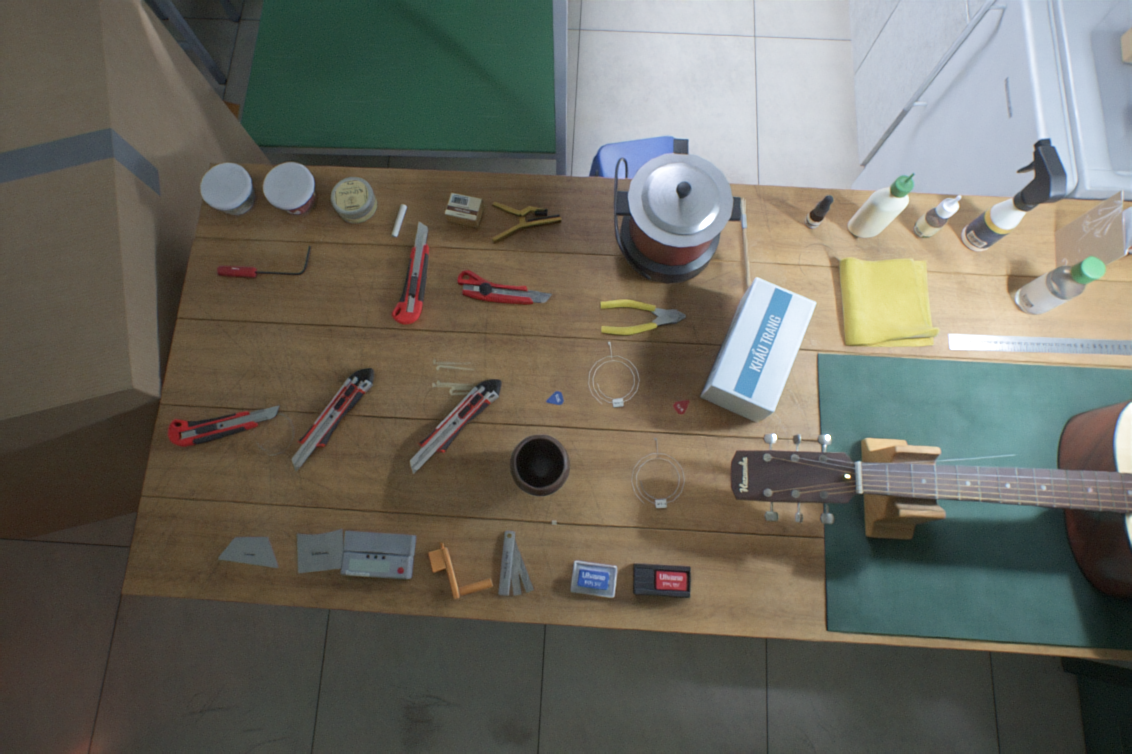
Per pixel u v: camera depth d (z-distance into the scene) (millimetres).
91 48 1176
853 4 2122
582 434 1061
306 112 1948
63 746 1755
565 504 1035
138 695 1782
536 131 1916
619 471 1046
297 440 1068
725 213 990
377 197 1170
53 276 1071
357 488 1047
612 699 1757
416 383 1086
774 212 1148
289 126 1938
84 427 1130
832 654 1773
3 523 1644
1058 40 1262
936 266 1118
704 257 1072
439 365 1092
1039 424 1046
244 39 2288
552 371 1087
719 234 1084
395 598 1006
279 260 1144
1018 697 1738
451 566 1005
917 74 1685
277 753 1740
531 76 1962
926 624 978
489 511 1035
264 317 1120
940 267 1117
